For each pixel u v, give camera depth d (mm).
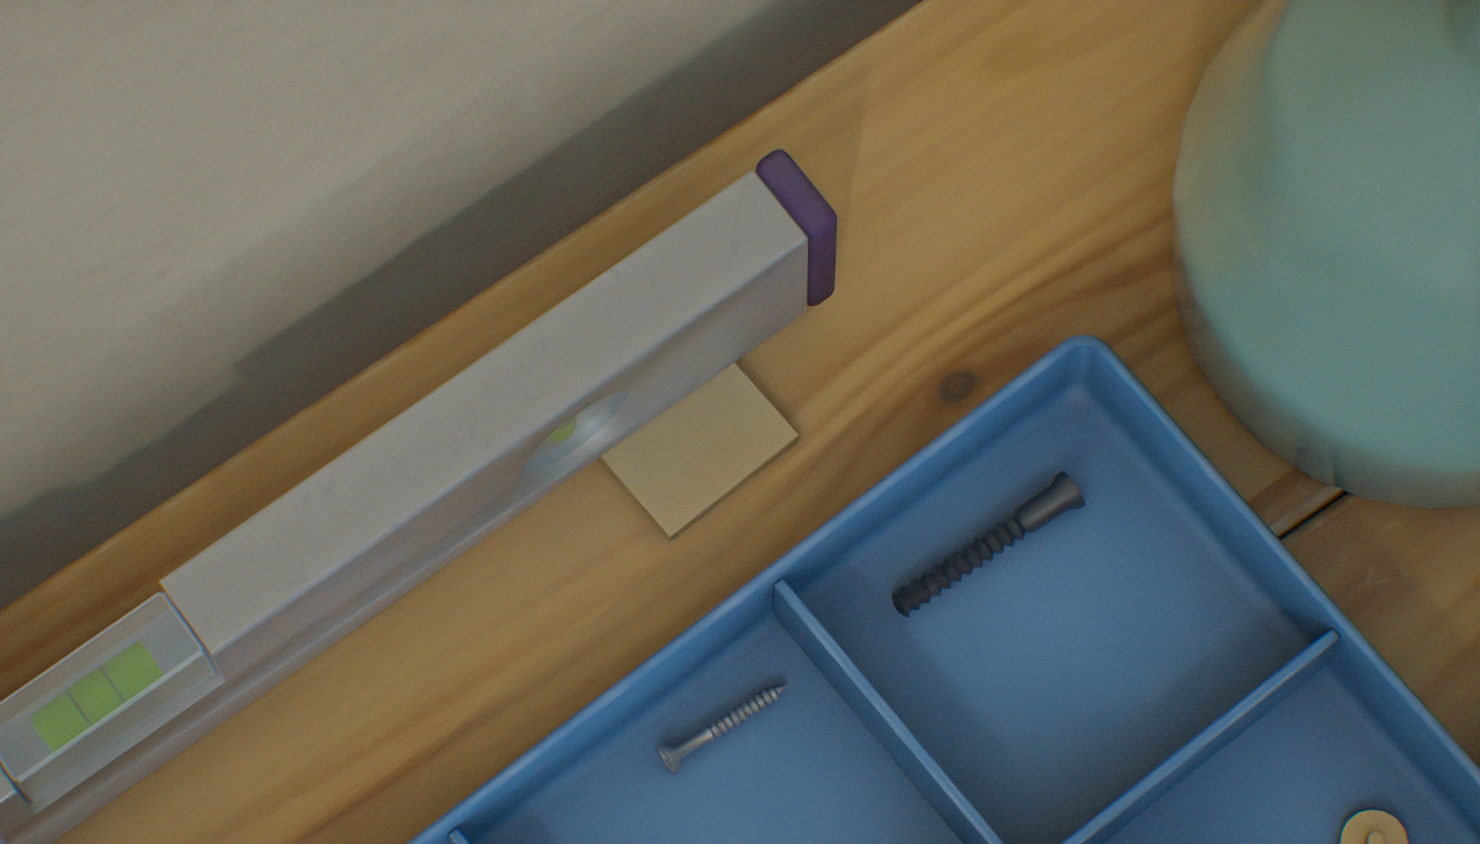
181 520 981
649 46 1010
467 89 961
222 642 917
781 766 958
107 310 936
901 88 1016
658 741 960
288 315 1008
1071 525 976
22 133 835
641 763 958
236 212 936
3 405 944
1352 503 981
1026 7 1022
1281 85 895
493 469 935
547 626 972
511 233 1058
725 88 1067
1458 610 973
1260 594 970
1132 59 1018
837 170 1009
